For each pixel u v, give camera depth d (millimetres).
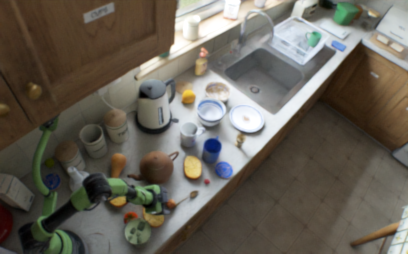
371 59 2049
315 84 1552
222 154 1207
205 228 1886
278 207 2016
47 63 516
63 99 604
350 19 2011
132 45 665
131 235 850
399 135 2207
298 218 1968
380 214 2012
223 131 1285
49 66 524
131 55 685
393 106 2109
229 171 1149
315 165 2270
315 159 2308
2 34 401
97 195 628
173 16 704
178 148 1210
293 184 2145
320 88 2105
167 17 689
